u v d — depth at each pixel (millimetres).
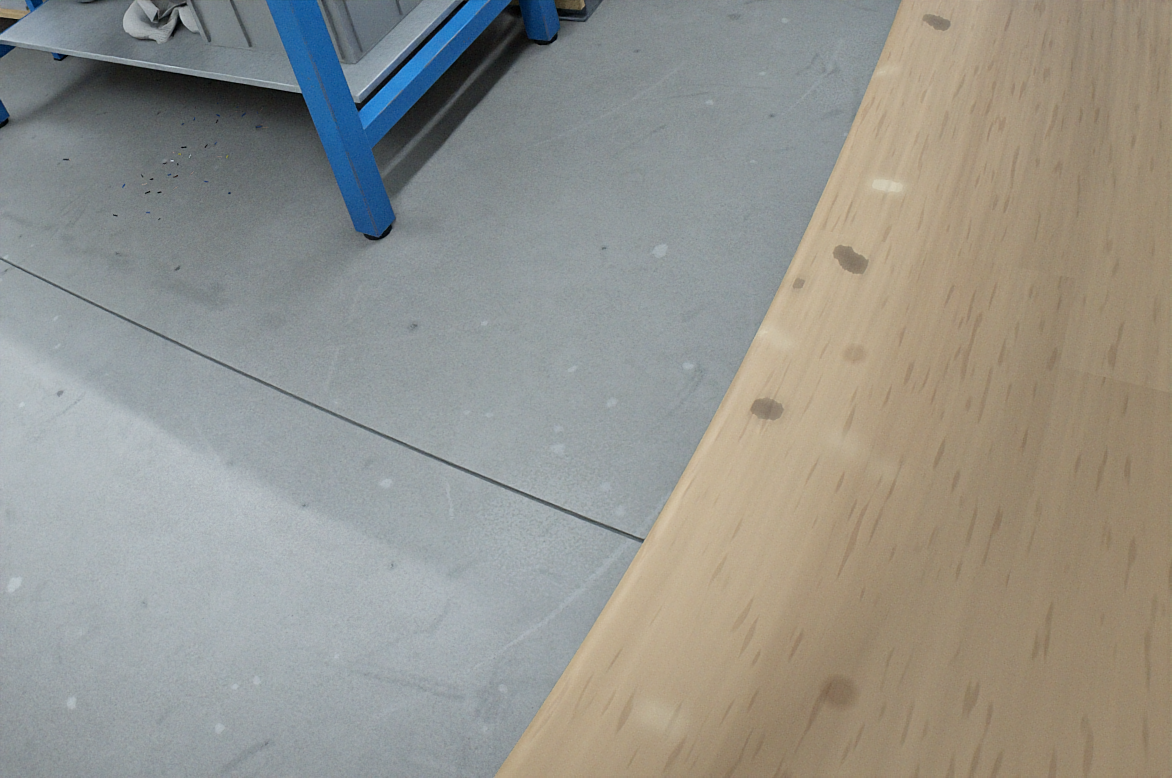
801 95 1496
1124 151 128
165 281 1718
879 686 87
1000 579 90
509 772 96
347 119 1504
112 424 1462
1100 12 154
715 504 114
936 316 121
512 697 902
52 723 1051
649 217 1413
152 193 1974
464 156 1709
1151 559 86
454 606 1018
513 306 1373
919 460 106
